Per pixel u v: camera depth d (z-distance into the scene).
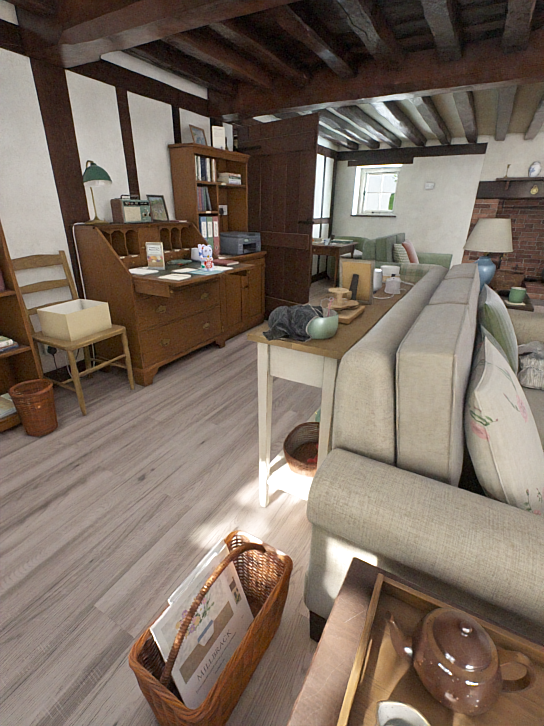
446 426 0.809
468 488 1.026
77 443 1.922
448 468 0.844
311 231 3.291
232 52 2.372
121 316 2.410
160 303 2.503
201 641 0.923
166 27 1.628
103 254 2.286
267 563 1.075
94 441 1.940
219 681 0.752
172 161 2.931
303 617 1.120
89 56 1.958
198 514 1.490
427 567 0.698
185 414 2.204
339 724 0.438
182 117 2.974
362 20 1.793
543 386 1.599
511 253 5.894
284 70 2.459
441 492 0.762
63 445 1.905
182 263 2.792
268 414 1.340
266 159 3.413
